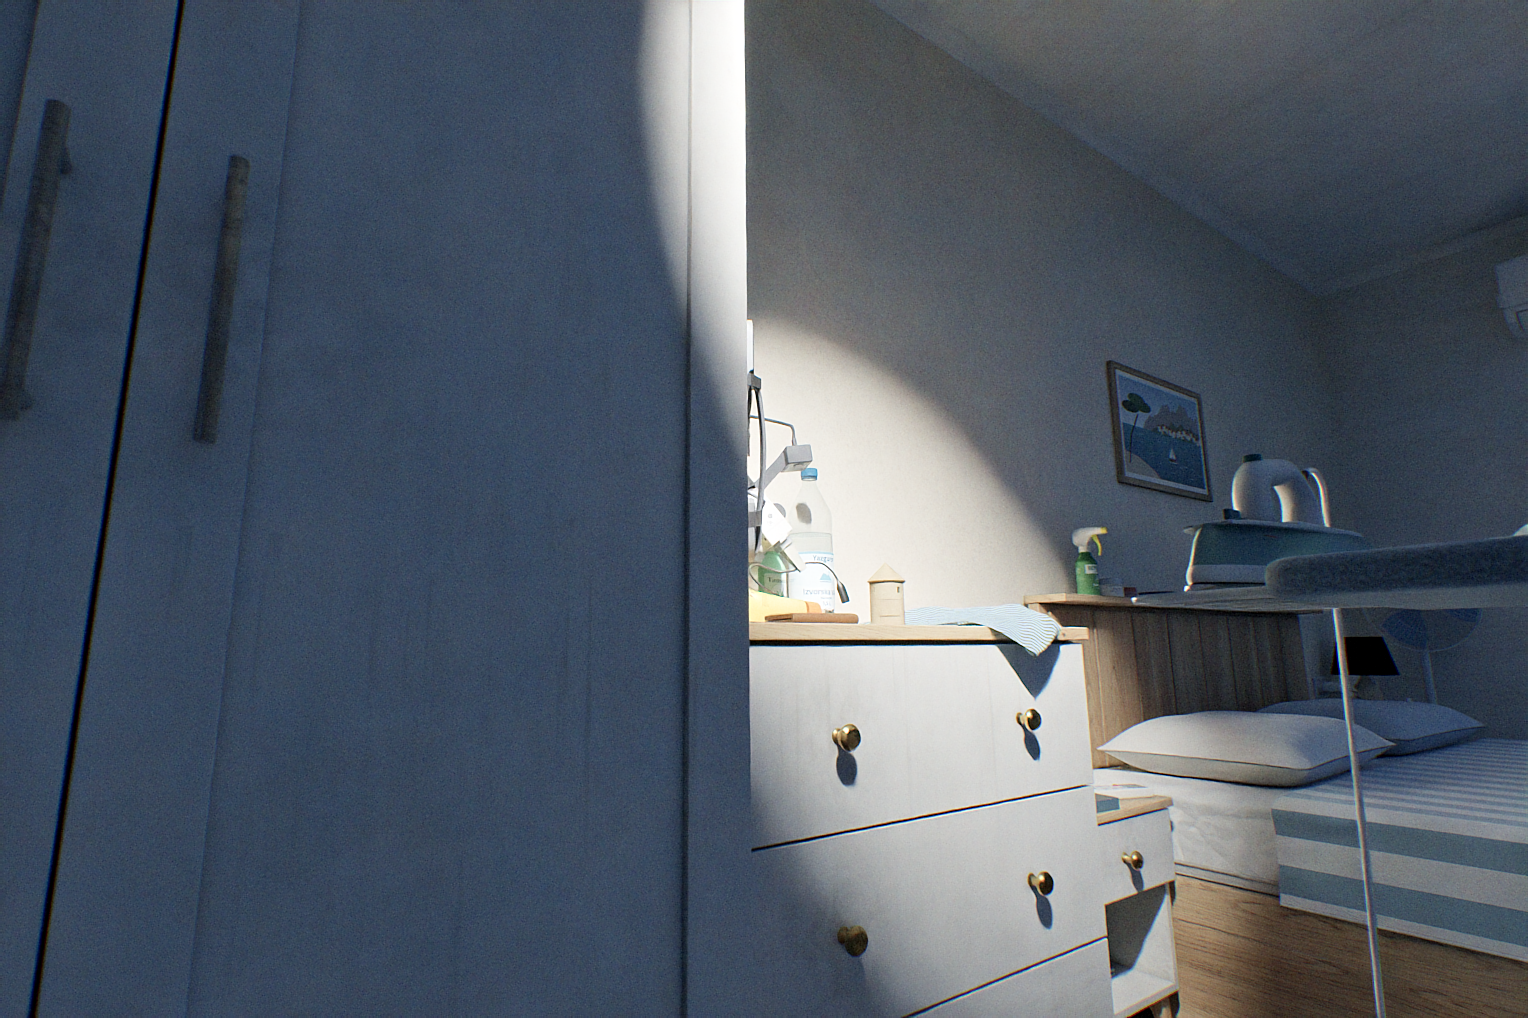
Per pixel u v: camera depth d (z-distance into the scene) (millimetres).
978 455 1975
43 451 466
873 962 968
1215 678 2414
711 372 770
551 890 609
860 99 1919
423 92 649
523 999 584
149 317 507
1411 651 3315
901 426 1819
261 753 513
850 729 965
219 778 498
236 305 537
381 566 573
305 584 543
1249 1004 1486
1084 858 1253
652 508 716
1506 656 3071
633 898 647
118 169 510
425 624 585
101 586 472
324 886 522
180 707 485
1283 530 692
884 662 1059
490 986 572
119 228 505
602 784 647
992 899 1112
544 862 609
